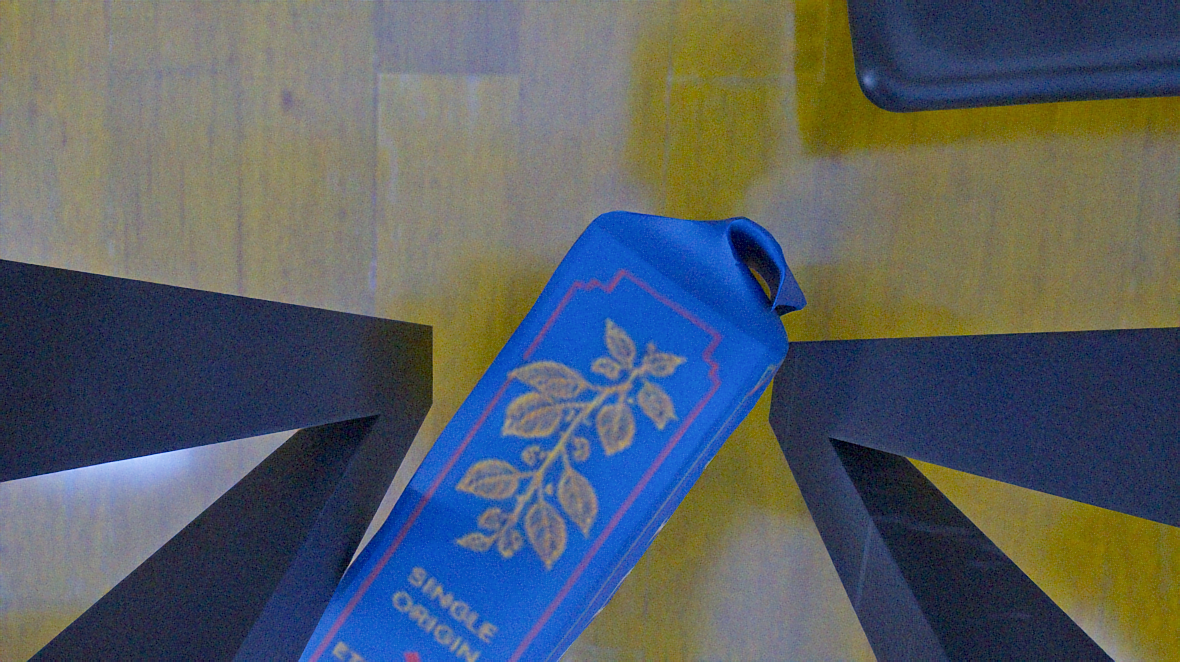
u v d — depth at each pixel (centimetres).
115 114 11.4
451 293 11.0
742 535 10.9
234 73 11.1
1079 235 10.1
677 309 7.1
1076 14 8.7
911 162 10.2
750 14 10.3
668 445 7.2
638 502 7.3
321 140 11.1
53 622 12.1
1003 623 6.4
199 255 11.4
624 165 10.6
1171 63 8.3
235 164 11.2
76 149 11.5
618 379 7.2
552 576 7.4
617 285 7.2
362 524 8.2
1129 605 10.4
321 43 10.9
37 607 12.2
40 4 11.3
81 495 11.9
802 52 10.3
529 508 7.4
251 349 5.7
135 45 11.2
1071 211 10.1
